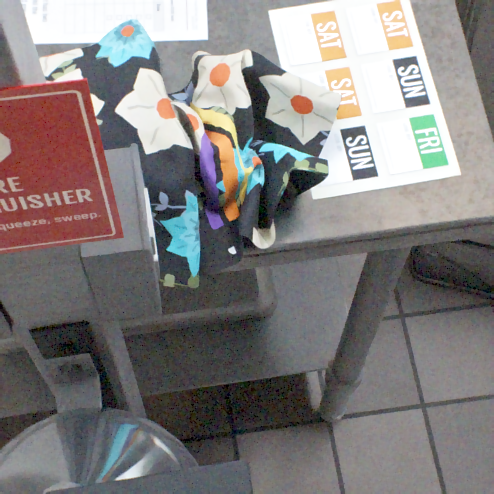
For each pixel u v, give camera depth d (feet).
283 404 5.622
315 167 2.649
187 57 3.066
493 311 5.853
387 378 5.687
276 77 2.779
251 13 3.132
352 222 2.851
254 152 2.780
